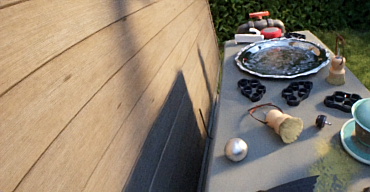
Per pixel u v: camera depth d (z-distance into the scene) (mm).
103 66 466
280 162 321
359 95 370
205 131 1391
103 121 447
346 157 278
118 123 501
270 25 1145
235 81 590
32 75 280
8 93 236
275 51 694
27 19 269
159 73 779
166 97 826
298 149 331
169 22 948
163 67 822
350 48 1916
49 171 288
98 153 415
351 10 2244
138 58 633
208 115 1535
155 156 671
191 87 1174
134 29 621
